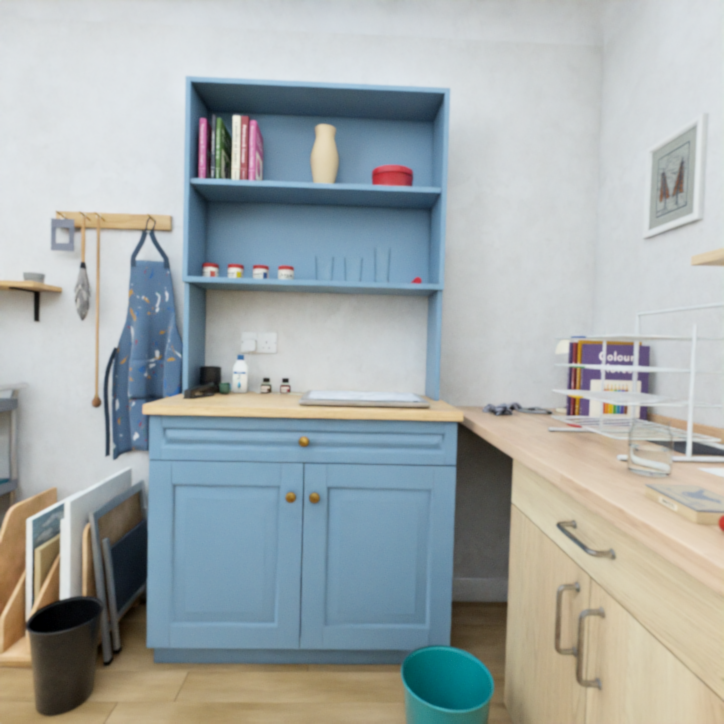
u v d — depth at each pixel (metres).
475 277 1.857
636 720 0.689
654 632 0.654
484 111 1.838
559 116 1.848
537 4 1.745
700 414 1.293
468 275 1.856
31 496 1.830
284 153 1.802
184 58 1.797
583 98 1.849
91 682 1.324
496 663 1.514
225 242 1.805
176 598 1.413
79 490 1.835
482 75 1.834
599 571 0.798
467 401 1.871
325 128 1.671
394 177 1.641
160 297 1.772
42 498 1.721
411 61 1.824
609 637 0.763
